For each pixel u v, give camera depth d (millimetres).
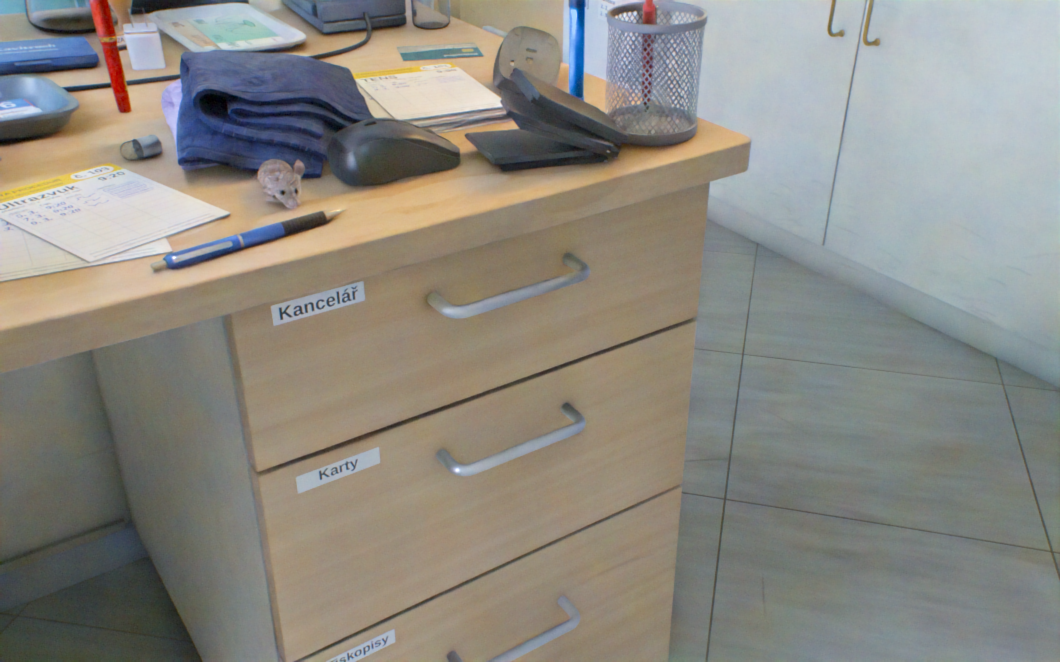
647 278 928
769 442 1767
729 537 1561
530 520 981
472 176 820
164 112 921
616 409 981
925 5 1849
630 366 966
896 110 1952
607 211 866
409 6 1303
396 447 848
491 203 773
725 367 1975
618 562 1087
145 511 1355
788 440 1773
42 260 684
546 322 882
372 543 880
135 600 1460
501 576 992
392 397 823
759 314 2153
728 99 2306
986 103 1803
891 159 1990
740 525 1584
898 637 1398
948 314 2062
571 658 1113
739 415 1836
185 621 1321
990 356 2008
